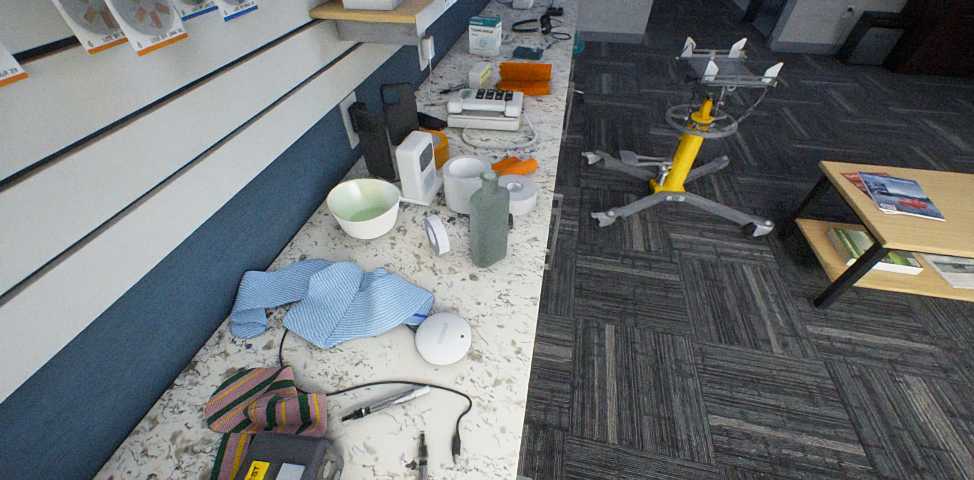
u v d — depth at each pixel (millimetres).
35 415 383
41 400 386
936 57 3424
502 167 899
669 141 2741
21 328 344
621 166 2356
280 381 501
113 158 396
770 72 1567
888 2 3636
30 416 379
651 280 1806
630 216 2145
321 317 577
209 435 472
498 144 976
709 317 1653
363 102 862
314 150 765
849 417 1346
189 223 492
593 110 3111
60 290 368
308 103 689
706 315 1661
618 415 1357
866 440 1291
